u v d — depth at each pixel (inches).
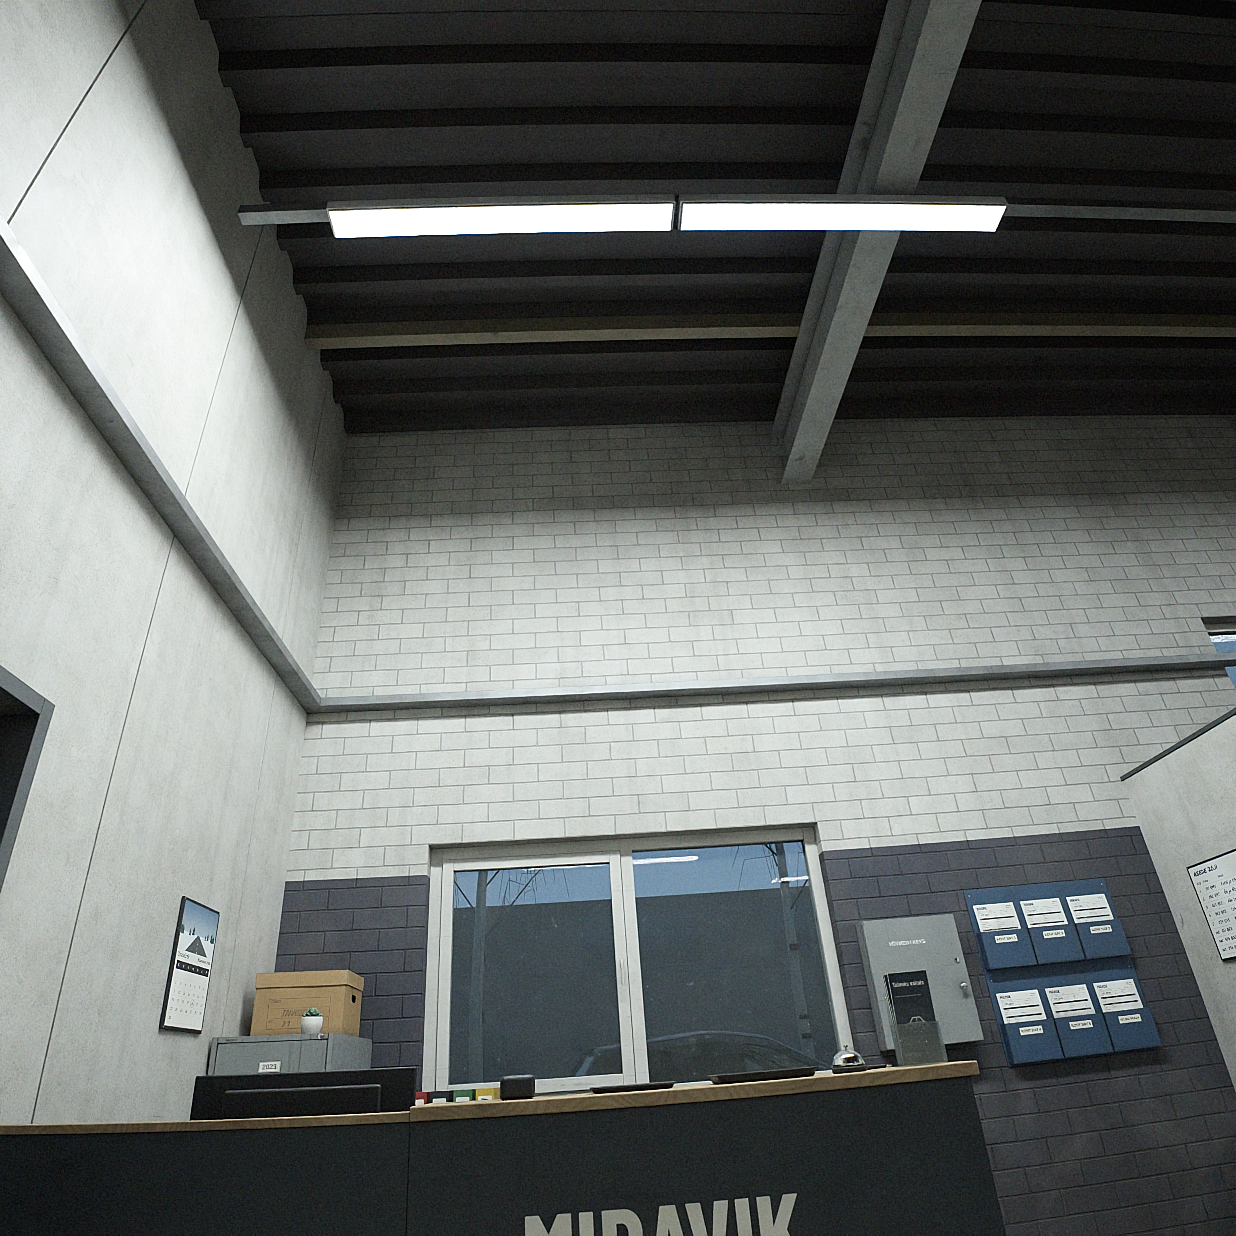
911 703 174.77
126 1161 65.32
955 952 144.14
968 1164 67.07
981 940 147.78
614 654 179.14
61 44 87.49
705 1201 65.40
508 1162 66.52
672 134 147.47
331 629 180.45
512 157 152.79
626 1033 142.39
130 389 102.87
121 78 100.80
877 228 137.88
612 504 201.23
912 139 129.23
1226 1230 124.76
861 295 156.28
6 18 77.79
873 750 168.82
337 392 198.12
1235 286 184.30
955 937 145.52
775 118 147.02
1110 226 170.57
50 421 85.76
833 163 157.58
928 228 138.34
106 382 90.50
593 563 191.76
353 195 153.45
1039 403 218.46
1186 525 203.42
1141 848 158.93
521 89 141.88
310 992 128.66
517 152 152.00
